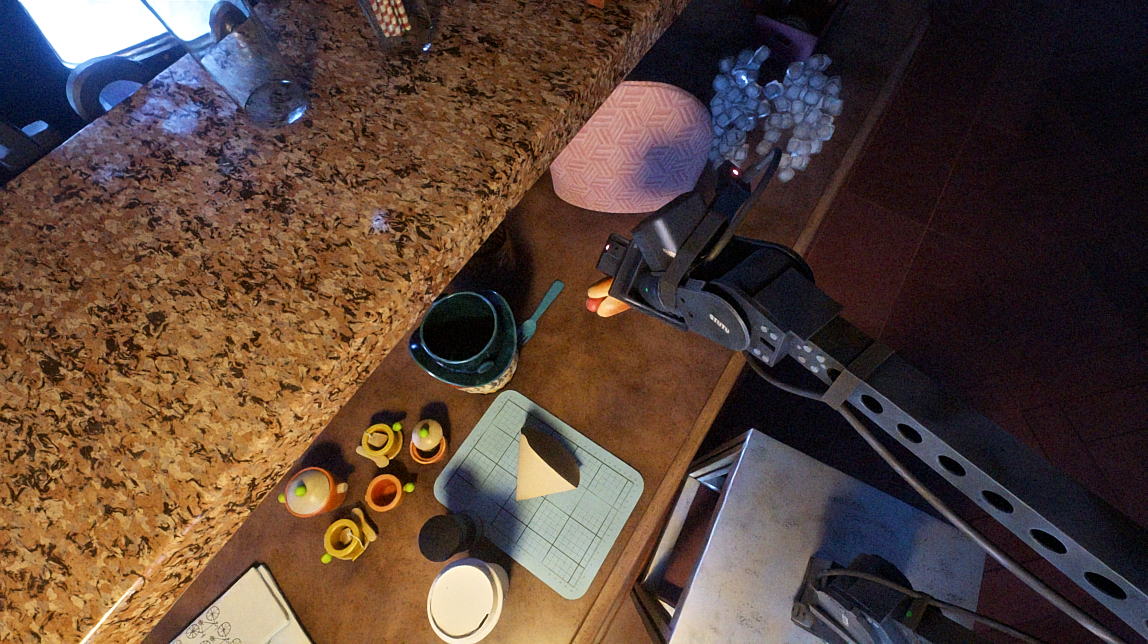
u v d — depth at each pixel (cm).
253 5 48.8
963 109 187.8
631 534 73.4
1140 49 199.1
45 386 31.4
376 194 37.2
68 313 33.6
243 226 36.3
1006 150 179.0
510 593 70.5
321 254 35.1
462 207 36.5
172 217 36.8
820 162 101.8
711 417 91.5
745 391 143.9
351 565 72.5
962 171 175.5
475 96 41.3
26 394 31.2
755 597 68.0
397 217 36.3
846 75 112.1
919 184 173.6
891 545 70.3
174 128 40.6
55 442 29.9
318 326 32.7
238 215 36.7
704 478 114.7
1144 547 23.6
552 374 84.0
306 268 34.6
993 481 26.3
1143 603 22.9
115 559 27.1
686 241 39.2
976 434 27.7
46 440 30.0
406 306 35.5
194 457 29.3
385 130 39.9
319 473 71.0
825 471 74.7
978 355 146.9
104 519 28.0
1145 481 131.2
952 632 44.5
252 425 30.1
